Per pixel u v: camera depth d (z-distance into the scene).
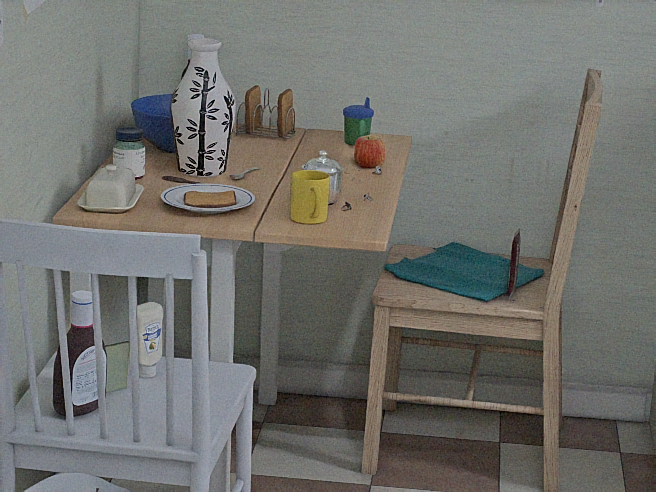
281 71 4.089
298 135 4.026
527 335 3.748
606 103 4.024
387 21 4.021
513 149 4.086
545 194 4.114
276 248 3.623
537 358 4.254
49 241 2.794
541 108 4.046
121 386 3.187
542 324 3.734
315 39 4.054
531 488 3.866
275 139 3.978
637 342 4.210
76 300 2.994
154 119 3.737
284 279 4.262
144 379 3.242
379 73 4.064
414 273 3.909
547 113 4.048
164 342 4.251
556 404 3.780
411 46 4.033
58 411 3.045
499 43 4.007
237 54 4.088
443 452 4.036
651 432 4.191
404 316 3.783
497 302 3.764
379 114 4.096
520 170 4.101
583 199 4.107
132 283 2.804
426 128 4.094
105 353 3.069
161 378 3.251
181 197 3.435
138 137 3.549
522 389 4.269
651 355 4.217
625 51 3.979
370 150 3.733
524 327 3.743
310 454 3.993
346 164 3.786
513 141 4.080
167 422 2.933
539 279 3.933
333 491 3.807
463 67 4.036
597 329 4.211
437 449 4.051
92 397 3.061
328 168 3.423
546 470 3.836
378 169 3.706
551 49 3.998
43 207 3.318
